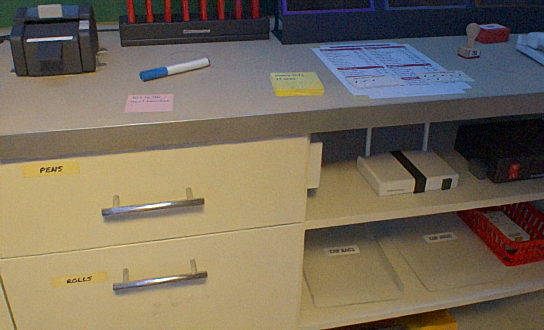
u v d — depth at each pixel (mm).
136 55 1043
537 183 1114
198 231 900
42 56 860
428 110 868
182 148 823
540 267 1276
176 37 1105
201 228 899
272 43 1130
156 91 879
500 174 1089
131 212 804
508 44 1156
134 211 804
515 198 1074
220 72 966
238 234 922
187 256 919
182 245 906
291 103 844
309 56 1056
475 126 1201
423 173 1080
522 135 1164
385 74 966
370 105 841
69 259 868
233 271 957
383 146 1253
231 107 826
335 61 1030
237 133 809
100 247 875
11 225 817
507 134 1167
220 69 980
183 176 845
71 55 922
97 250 873
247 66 997
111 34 1168
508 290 1205
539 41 1052
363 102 852
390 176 1067
